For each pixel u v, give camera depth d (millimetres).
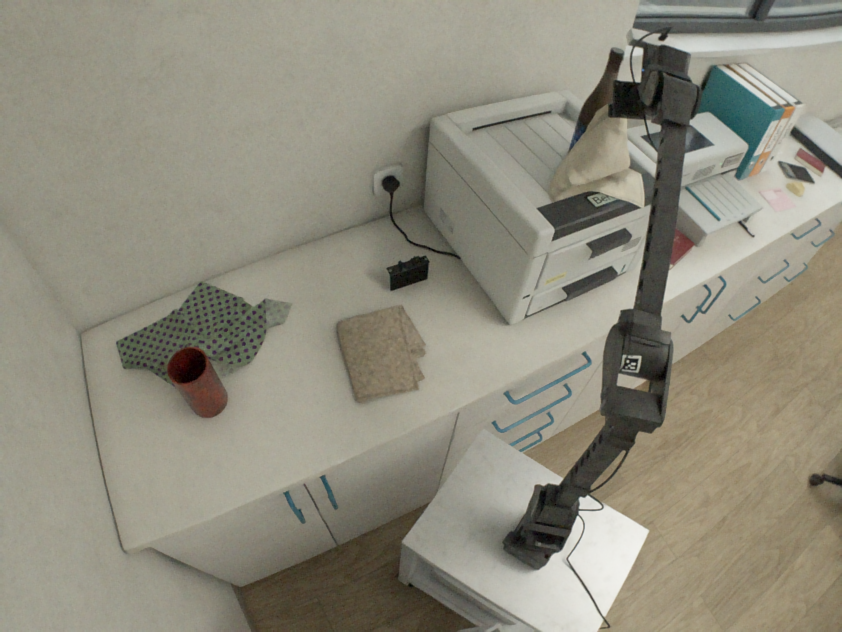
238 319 1136
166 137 874
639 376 665
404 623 1565
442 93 1132
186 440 974
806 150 1819
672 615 1582
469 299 1217
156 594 887
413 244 1300
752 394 2138
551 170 1104
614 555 1009
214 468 947
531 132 1186
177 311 1135
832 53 1846
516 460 1129
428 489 1582
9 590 461
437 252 1291
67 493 715
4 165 711
